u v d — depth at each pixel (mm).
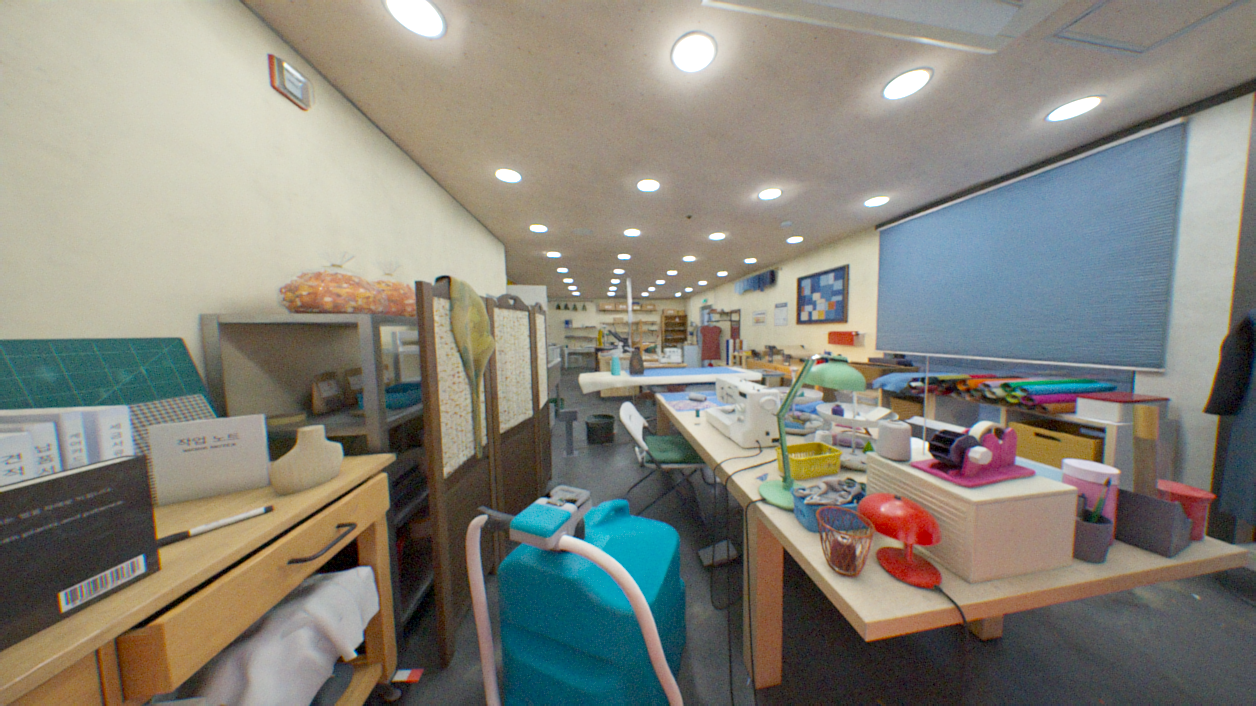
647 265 4614
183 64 778
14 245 545
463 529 1043
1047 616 1072
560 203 2367
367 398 870
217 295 835
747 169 1893
